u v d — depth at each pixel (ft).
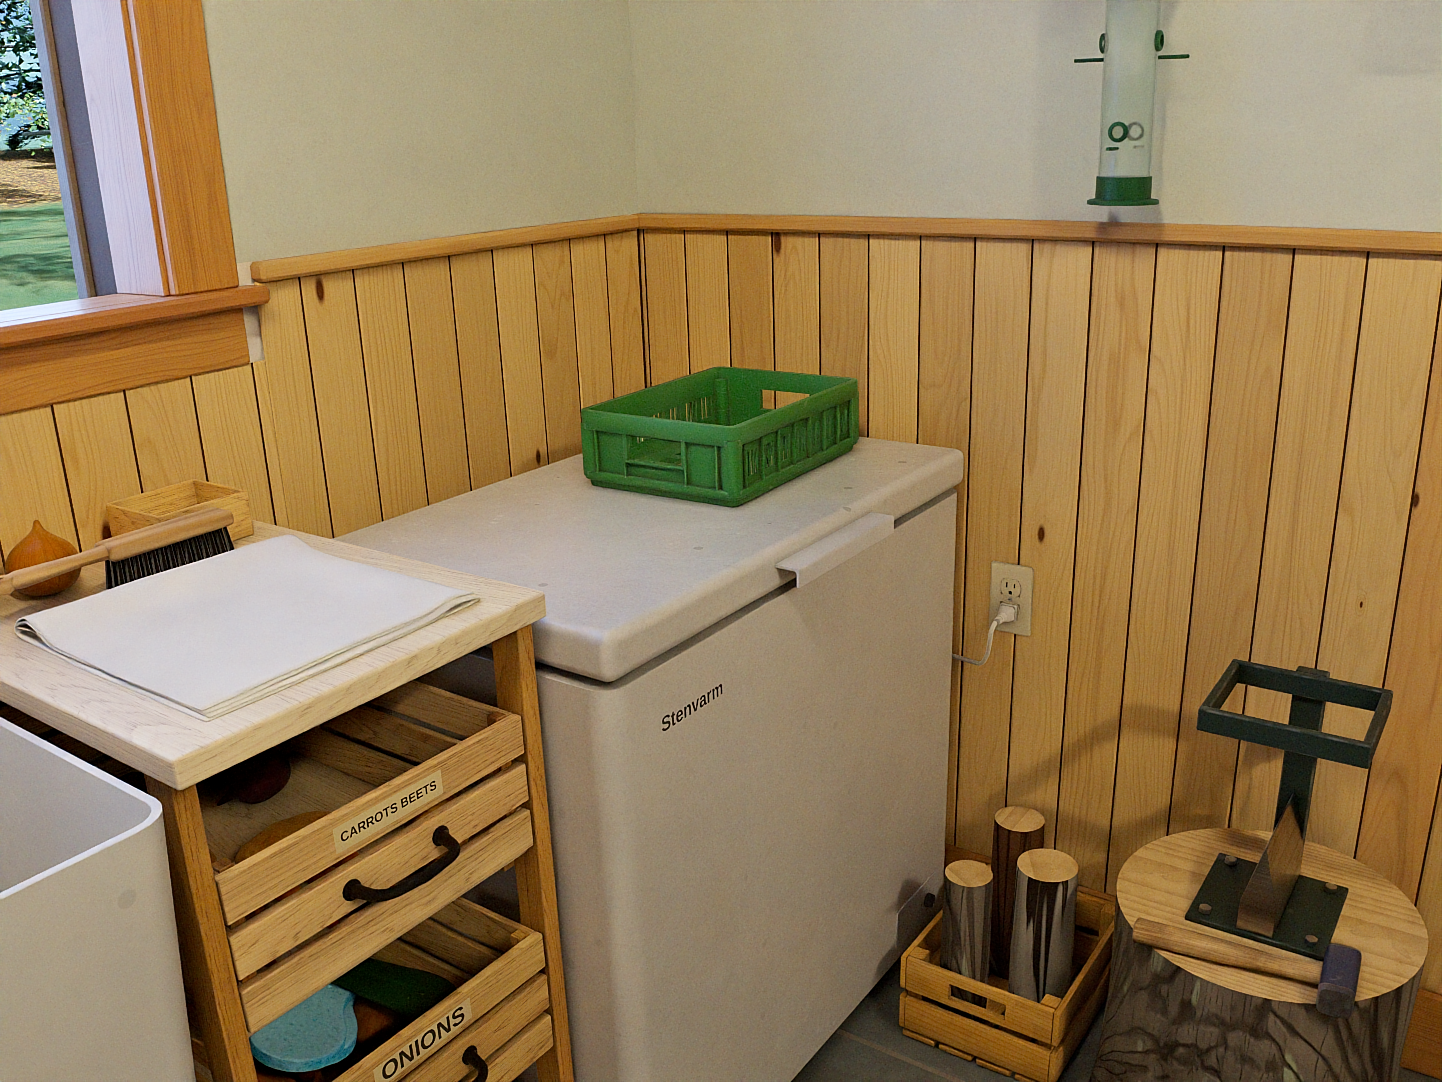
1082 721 6.304
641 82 6.808
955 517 6.223
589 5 6.466
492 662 4.393
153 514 4.757
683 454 5.351
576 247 6.644
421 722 4.746
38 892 2.702
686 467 5.374
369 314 5.586
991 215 5.868
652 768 4.369
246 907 3.351
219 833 4.471
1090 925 6.473
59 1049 2.824
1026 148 5.677
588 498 5.537
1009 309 5.914
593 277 6.796
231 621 3.848
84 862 2.785
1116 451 5.804
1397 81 4.732
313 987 3.594
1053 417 5.939
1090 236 5.529
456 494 6.214
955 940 5.897
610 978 4.520
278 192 5.131
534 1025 4.518
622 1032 4.586
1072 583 6.132
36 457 4.437
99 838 3.231
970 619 6.521
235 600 4.027
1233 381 5.401
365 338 5.590
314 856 3.524
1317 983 4.603
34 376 4.366
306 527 5.490
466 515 5.352
